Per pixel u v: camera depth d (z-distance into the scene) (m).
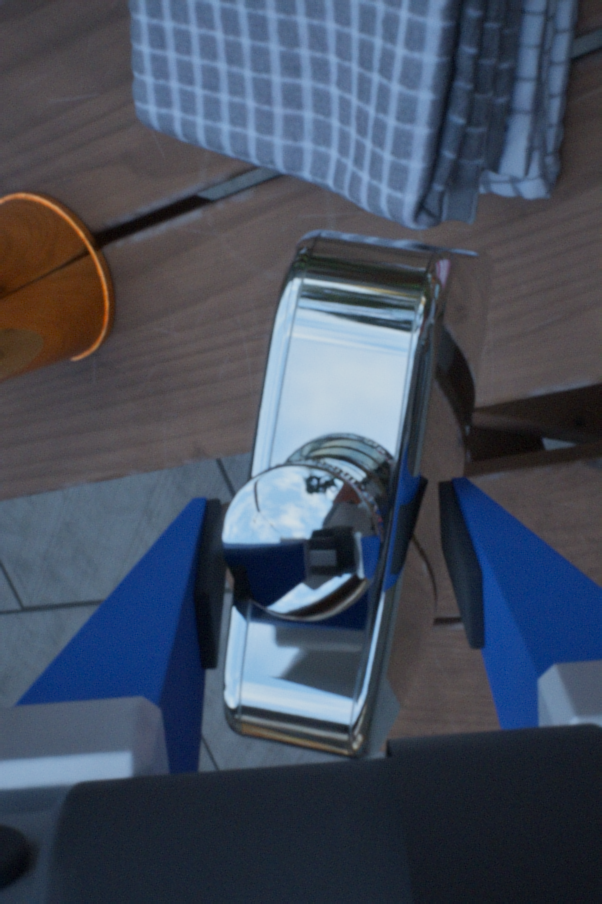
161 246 0.596
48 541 2.103
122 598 0.152
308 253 0.179
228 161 0.552
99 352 0.653
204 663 0.165
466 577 0.162
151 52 0.470
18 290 0.591
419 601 0.204
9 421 0.723
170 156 0.570
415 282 0.176
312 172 0.453
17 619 2.258
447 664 1.053
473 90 0.402
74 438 0.695
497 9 0.397
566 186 0.465
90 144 0.596
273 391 0.177
